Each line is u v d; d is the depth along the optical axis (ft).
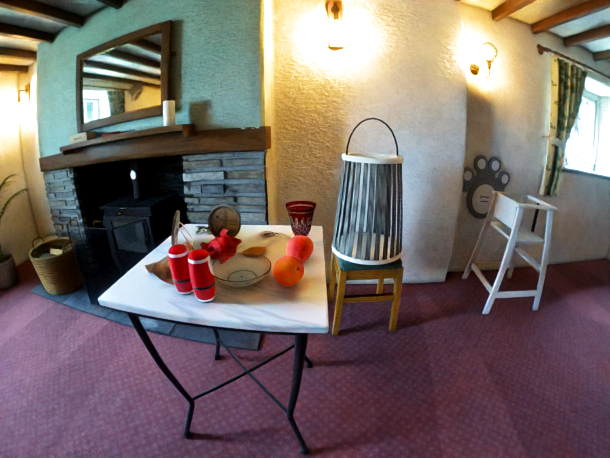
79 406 2.505
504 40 4.422
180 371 3.669
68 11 3.501
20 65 4.885
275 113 5.305
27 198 6.758
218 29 4.102
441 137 5.064
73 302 4.924
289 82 5.071
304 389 3.478
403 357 3.943
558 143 4.675
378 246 4.049
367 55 4.725
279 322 1.620
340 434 2.686
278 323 1.612
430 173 5.347
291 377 3.715
